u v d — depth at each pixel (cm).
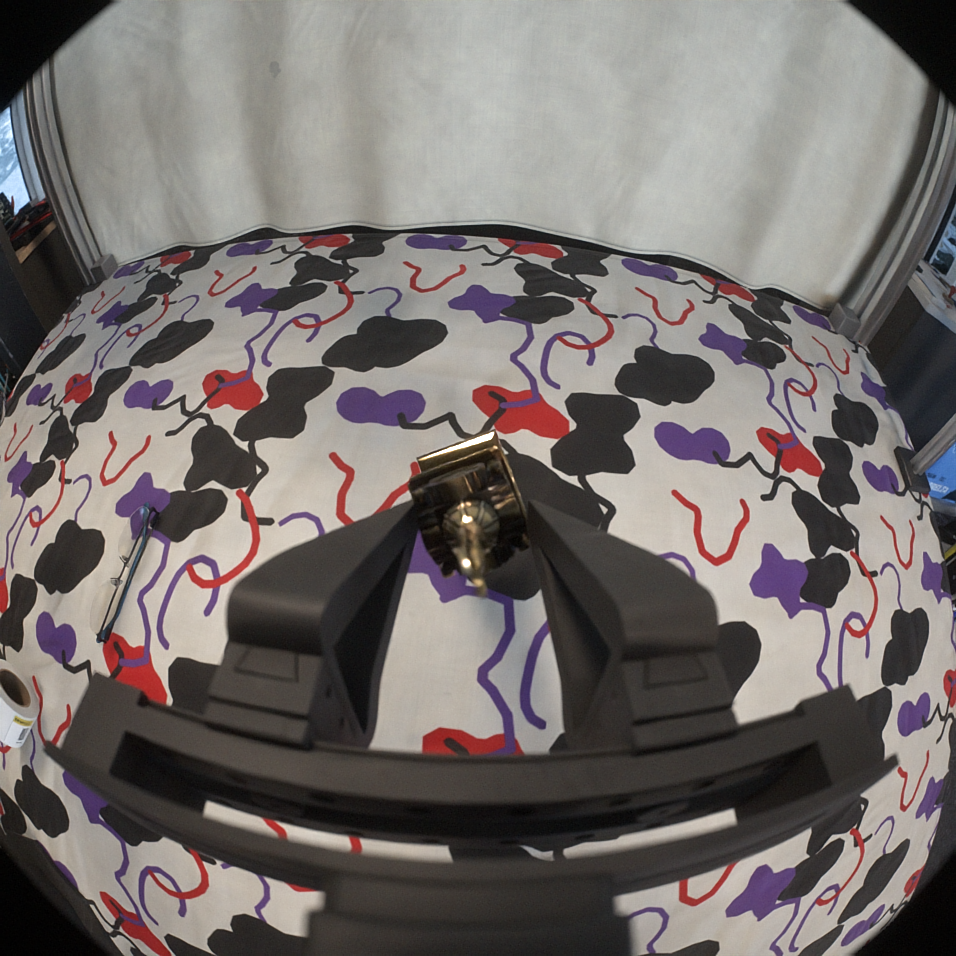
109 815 17.7
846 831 18.2
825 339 48.2
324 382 39.2
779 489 35.2
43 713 20.6
